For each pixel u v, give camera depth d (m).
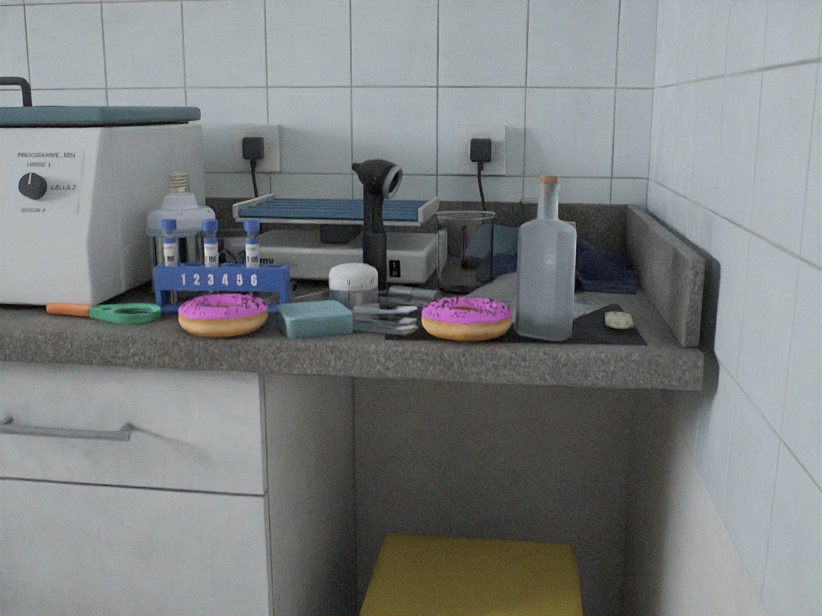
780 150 0.722
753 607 0.758
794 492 0.658
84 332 0.999
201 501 1.051
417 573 1.253
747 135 0.829
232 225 1.551
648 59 1.420
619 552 1.623
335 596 1.487
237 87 1.514
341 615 1.547
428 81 1.471
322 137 1.515
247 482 1.037
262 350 0.970
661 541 1.231
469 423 1.601
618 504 1.601
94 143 1.092
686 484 1.073
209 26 1.495
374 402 1.615
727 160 0.908
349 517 1.599
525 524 1.633
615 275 1.301
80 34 1.526
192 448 1.036
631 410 1.558
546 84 1.449
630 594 1.515
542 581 1.232
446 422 1.606
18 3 1.527
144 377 1.023
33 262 1.083
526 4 1.424
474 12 1.437
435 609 1.161
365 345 0.957
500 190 1.498
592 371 0.930
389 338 0.975
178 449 1.039
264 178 1.544
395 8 1.451
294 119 1.514
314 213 1.254
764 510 0.734
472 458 1.616
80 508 1.075
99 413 1.041
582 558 1.635
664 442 1.238
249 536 1.054
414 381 1.596
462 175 1.501
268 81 1.504
